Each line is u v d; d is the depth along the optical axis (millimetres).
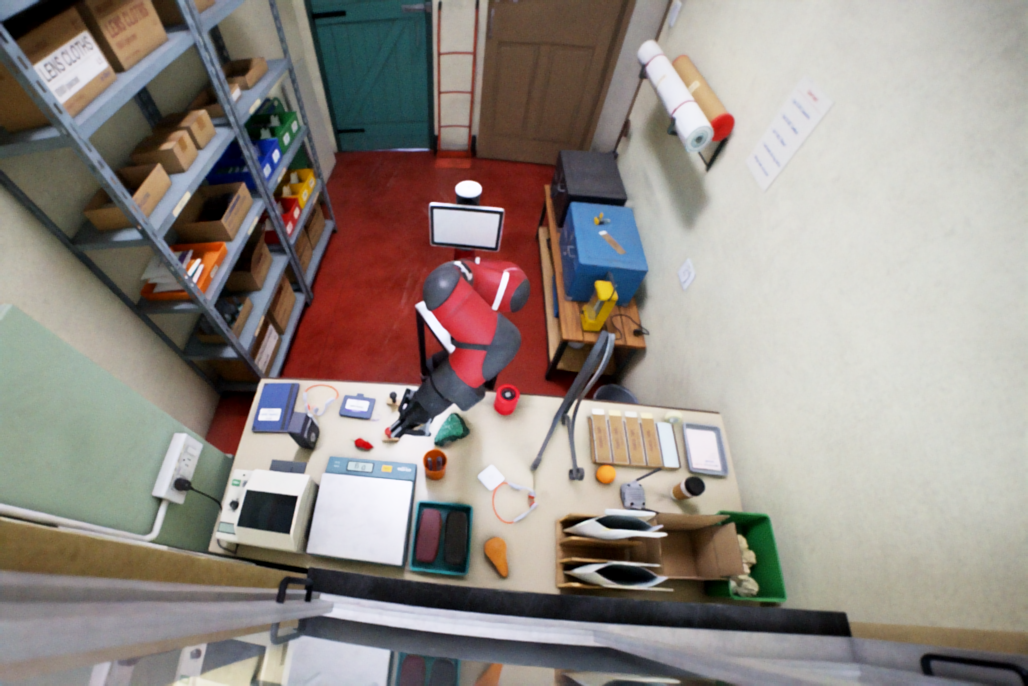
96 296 1367
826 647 524
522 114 2857
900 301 650
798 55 871
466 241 1189
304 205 2365
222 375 2191
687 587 963
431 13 2425
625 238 1718
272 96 2386
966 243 539
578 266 1682
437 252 2744
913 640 462
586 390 999
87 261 1269
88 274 1317
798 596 843
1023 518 458
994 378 502
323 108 3140
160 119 1508
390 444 1207
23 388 568
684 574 974
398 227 2908
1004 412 488
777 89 950
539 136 2990
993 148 497
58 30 800
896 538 635
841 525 753
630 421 1156
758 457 1029
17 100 818
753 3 1022
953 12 536
